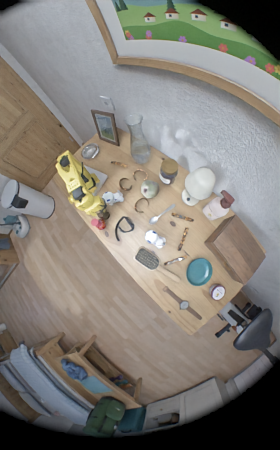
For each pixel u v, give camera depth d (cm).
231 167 30.1
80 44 25.1
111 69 32.1
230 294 33.7
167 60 16.9
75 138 177.3
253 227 35.1
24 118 107.8
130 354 103.2
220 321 82.5
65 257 160.4
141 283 47.9
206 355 72.4
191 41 9.2
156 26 9.6
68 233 166.7
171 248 47.4
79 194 37.0
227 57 7.5
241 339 21.8
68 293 147.7
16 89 78.6
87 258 150.5
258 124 13.5
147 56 19.1
